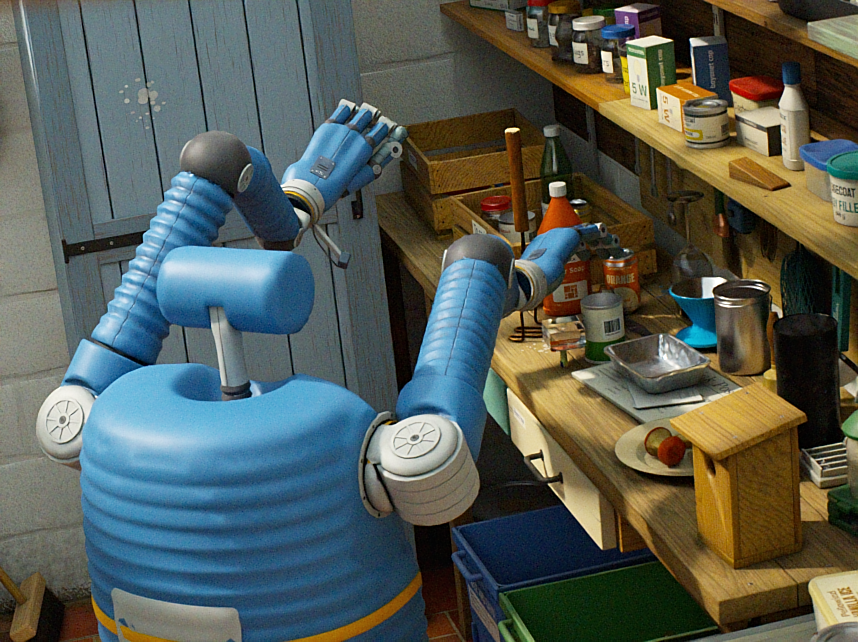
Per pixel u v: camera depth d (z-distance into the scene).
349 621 2.914
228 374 3.031
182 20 4.337
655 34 4.020
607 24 4.226
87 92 4.351
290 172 3.771
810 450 3.223
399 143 3.835
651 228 4.098
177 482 2.885
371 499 2.919
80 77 4.341
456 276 3.180
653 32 4.016
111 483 2.958
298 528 2.867
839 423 3.266
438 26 4.930
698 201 4.088
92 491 3.012
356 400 2.938
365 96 4.951
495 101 4.995
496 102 4.996
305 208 3.758
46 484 5.100
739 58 3.786
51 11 4.291
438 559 5.076
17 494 5.097
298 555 2.872
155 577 2.940
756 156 3.380
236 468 2.854
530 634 4.084
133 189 4.418
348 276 4.519
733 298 3.669
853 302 3.423
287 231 3.624
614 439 3.448
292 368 4.614
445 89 4.971
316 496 2.870
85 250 4.427
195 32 4.349
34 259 4.951
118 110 4.370
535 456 3.756
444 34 4.937
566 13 4.606
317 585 2.884
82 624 5.064
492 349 3.095
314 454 2.866
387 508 2.925
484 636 4.536
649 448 3.333
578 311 4.030
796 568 2.919
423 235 4.645
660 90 3.625
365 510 2.925
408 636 3.018
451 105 4.983
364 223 4.493
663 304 4.015
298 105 4.415
